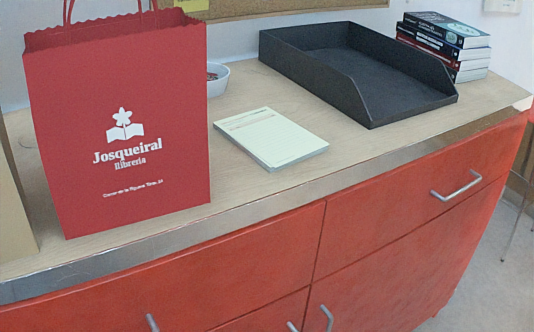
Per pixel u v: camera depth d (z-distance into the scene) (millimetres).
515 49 1668
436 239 909
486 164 870
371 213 677
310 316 754
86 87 370
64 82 358
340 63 928
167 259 487
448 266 1077
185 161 466
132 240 454
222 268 544
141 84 395
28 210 475
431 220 839
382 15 1112
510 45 1620
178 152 454
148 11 440
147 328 527
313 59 761
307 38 967
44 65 341
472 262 1609
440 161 726
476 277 1535
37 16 662
